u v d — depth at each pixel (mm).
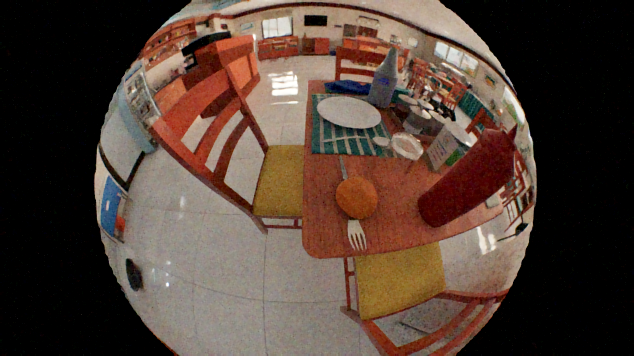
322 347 516
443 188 171
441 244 846
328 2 2572
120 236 603
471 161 115
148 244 731
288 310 658
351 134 338
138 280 403
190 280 673
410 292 363
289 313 648
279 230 938
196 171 288
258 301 676
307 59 4070
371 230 213
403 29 3183
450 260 760
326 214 228
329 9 2930
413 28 2926
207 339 421
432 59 3600
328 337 559
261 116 1720
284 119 1663
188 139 1536
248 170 1218
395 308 339
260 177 630
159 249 741
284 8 2785
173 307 488
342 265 818
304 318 633
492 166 81
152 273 588
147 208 937
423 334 307
